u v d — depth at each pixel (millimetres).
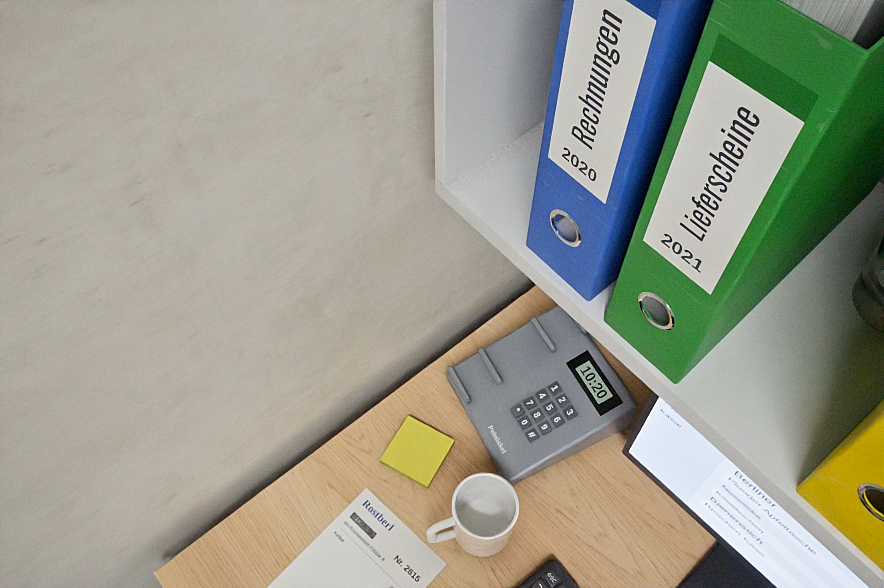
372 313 974
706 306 505
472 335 1165
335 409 1092
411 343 1117
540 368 1076
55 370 656
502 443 1044
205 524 1057
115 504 865
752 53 367
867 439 456
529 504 1024
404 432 1069
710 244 467
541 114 732
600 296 634
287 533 1004
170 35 516
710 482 826
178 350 754
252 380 886
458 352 1150
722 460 781
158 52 518
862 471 475
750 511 798
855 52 327
